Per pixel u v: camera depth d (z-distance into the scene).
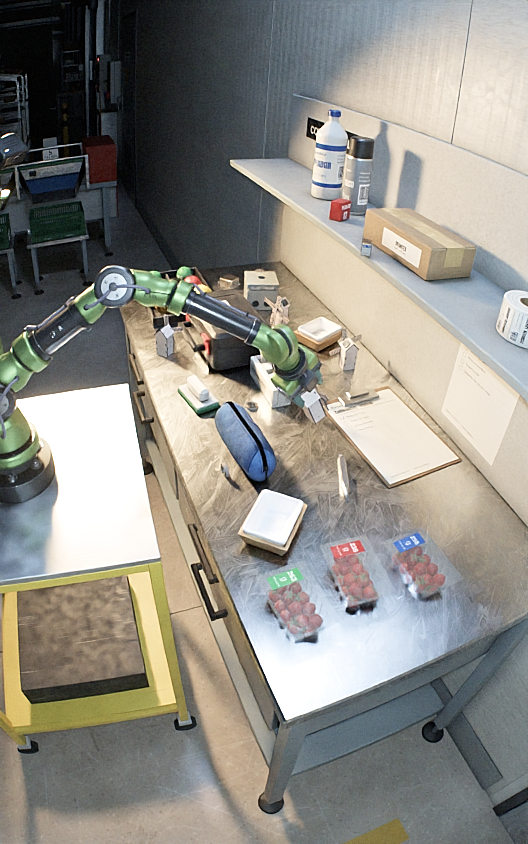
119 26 4.992
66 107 6.801
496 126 0.963
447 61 1.025
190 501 1.118
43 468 1.039
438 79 1.073
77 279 3.943
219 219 2.807
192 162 3.104
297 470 1.205
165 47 3.269
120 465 1.129
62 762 1.395
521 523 1.115
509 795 1.272
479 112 0.993
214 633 1.629
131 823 1.276
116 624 1.482
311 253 1.838
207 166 2.836
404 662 0.855
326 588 0.970
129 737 1.498
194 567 1.269
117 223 4.966
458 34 0.962
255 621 0.907
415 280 1.026
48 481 1.059
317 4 1.431
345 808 1.365
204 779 1.417
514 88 0.882
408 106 1.203
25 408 1.251
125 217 5.113
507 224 0.989
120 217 5.112
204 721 1.572
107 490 1.071
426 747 1.526
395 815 1.344
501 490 1.173
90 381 2.931
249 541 1.020
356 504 1.137
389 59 1.210
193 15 2.578
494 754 1.338
